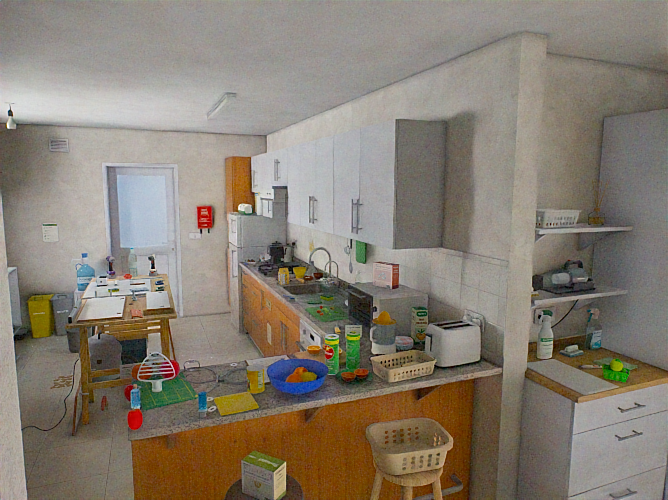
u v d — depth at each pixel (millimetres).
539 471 2289
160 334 5228
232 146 6344
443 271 2715
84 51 2446
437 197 2677
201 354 4981
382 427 2039
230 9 1849
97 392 4056
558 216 2336
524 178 2197
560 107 2512
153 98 3767
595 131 2629
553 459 2204
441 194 2685
